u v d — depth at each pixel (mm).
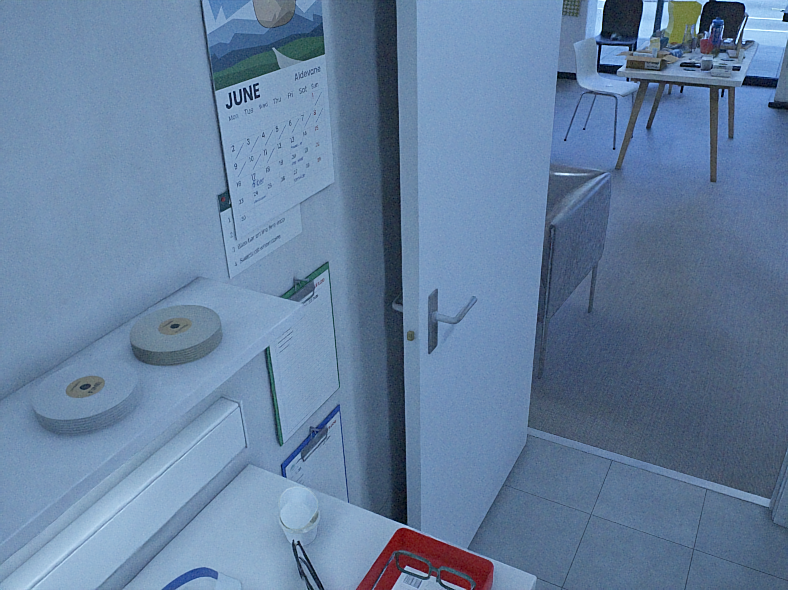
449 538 2077
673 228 4397
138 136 956
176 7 965
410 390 1631
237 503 1268
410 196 1397
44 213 853
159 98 974
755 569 2180
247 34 1095
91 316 950
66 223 884
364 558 1155
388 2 1453
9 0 758
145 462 1097
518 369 2365
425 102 1328
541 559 2242
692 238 4265
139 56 928
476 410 2040
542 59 1893
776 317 3458
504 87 1682
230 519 1236
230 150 1117
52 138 841
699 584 2140
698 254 4076
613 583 2154
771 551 2237
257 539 1195
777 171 5233
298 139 1270
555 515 2399
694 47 5517
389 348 1820
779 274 3840
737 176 5161
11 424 812
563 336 3365
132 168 959
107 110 902
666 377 3059
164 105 985
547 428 2791
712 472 2552
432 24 1286
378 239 1638
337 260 1494
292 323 1022
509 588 1096
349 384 1664
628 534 2318
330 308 1495
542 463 2621
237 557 1163
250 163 1166
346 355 1620
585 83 5793
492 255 1869
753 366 3109
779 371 3071
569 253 2922
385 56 1489
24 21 778
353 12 1348
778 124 6273
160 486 1083
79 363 876
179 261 1077
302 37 1218
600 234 3264
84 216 906
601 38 7634
